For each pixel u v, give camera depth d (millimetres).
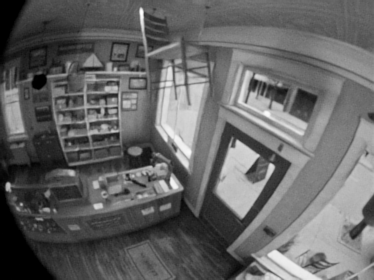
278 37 1021
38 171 1177
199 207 2247
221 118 1658
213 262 1574
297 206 1058
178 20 1385
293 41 944
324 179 894
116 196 1379
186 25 1599
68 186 823
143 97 3283
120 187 1442
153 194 1632
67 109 1744
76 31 1265
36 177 1018
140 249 1405
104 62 2243
